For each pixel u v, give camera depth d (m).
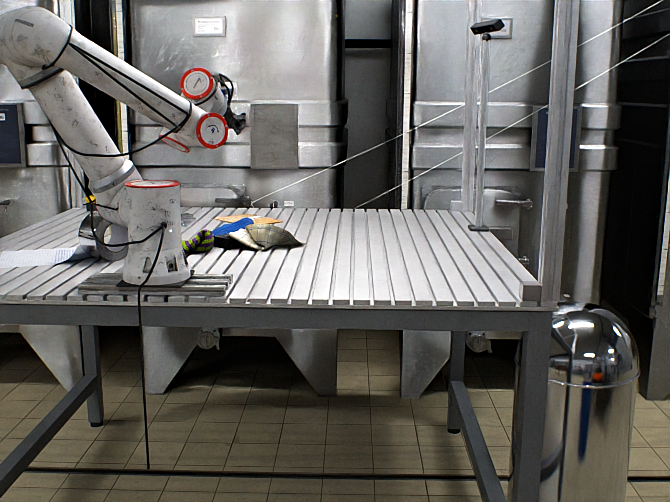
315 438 2.887
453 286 1.697
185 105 1.597
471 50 2.642
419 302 1.584
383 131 4.709
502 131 3.012
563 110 1.501
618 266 3.597
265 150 3.020
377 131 4.710
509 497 2.240
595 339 2.004
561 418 2.031
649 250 3.220
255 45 2.957
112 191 1.654
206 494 2.475
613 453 2.049
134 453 2.751
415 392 3.270
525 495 1.685
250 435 2.907
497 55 2.949
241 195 3.082
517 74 2.963
